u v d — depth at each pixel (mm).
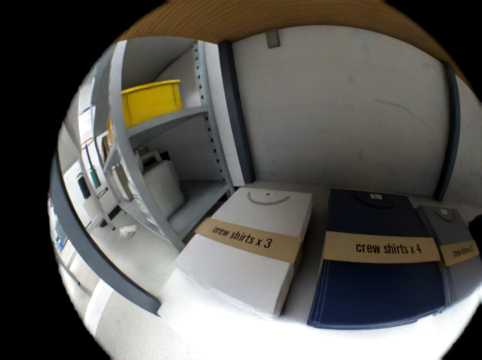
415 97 216
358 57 227
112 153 231
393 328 115
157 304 183
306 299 214
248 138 536
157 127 317
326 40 221
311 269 263
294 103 404
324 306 134
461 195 261
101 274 77
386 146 375
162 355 138
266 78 369
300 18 152
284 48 279
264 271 208
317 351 129
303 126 446
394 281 130
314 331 161
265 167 595
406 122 290
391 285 127
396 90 242
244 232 281
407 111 265
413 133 297
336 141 439
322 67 296
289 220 295
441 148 252
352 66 258
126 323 170
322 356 119
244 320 190
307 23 178
